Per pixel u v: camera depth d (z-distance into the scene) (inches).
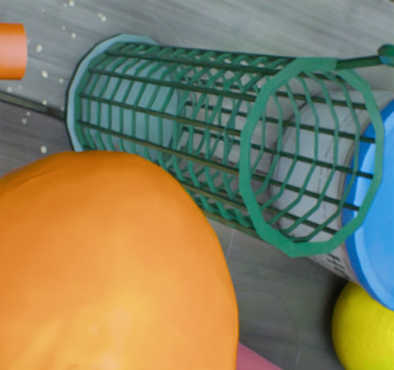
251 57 15.85
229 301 6.25
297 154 17.31
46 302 5.52
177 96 21.46
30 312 5.51
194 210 6.31
